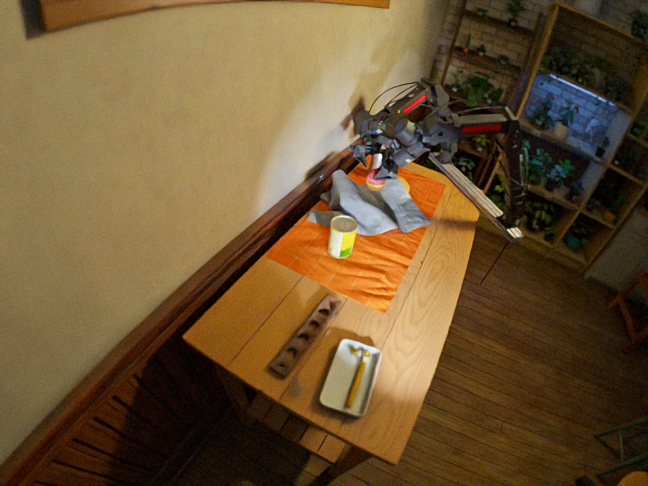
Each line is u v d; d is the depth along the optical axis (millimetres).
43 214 361
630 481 625
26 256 353
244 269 988
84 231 442
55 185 364
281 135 877
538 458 1223
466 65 2178
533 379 1573
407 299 843
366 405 604
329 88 1000
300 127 951
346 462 834
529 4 1652
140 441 769
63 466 492
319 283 854
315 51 824
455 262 970
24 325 374
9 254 324
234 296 790
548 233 2303
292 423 1075
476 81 2028
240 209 855
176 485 1040
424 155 2834
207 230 759
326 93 998
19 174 305
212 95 579
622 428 1112
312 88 907
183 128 553
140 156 491
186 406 970
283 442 1262
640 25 1104
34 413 415
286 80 774
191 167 620
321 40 821
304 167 1098
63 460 488
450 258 981
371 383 652
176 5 385
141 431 760
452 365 1629
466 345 1731
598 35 1510
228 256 839
